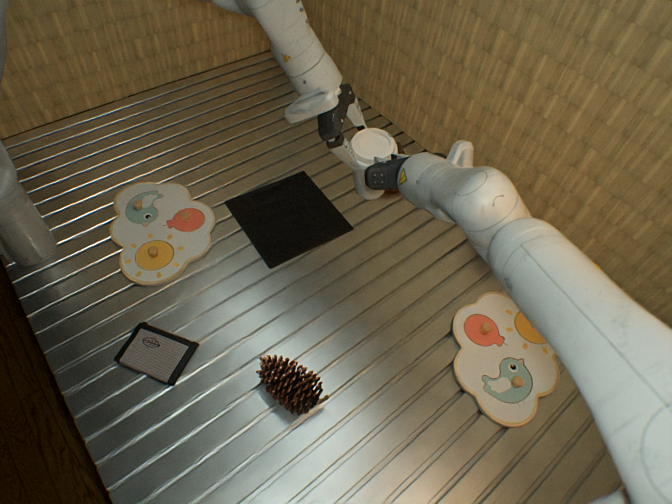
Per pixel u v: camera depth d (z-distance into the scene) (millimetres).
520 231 395
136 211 1021
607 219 927
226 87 1357
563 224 1017
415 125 1246
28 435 1430
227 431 761
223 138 1214
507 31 907
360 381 834
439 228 1082
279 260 984
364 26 1220
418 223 1086
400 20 1112
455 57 1037
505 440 790
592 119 855
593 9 764
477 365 861
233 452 741
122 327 859
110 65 1200
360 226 1065
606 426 244
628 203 876
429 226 1083
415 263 1012
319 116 729
